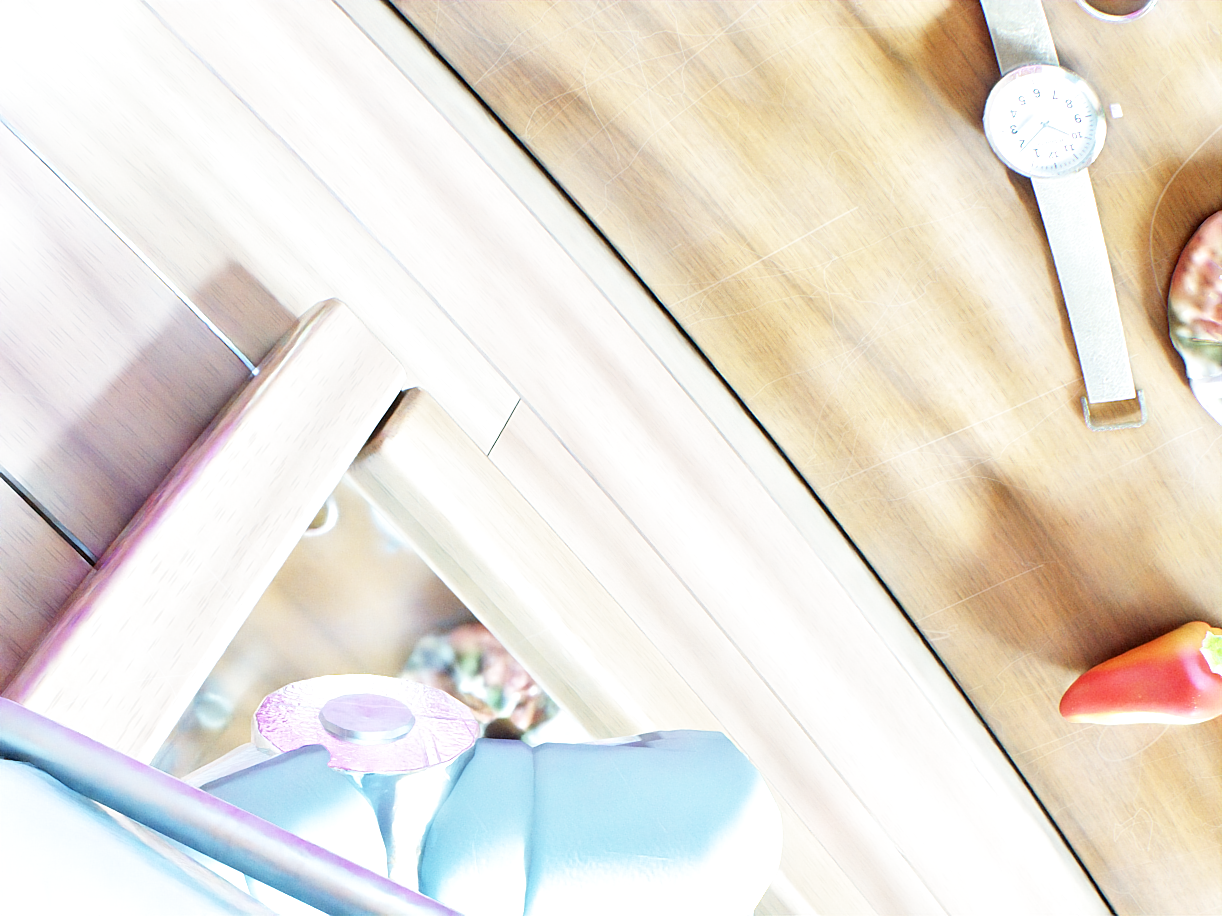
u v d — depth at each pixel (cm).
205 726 34.5
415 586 40.5
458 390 46.4
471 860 10.7
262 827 5.5
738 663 51.8
